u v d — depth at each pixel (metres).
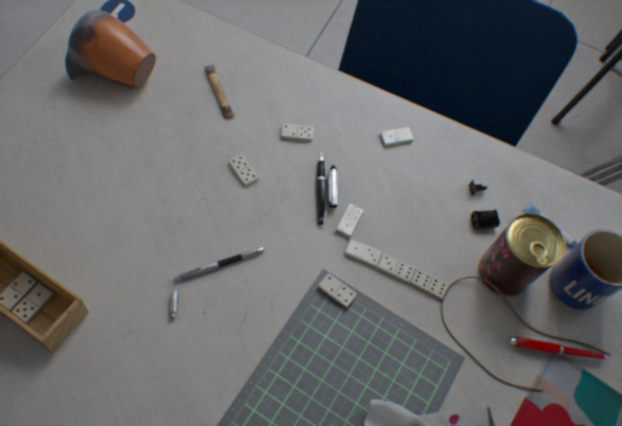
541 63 1.125
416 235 0.902
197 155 0.922
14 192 0.859
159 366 0.773
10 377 0.745
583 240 0.817
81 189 0.873
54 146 0.900
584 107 2.050
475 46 1.152
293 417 0.760
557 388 0.819
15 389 0.740
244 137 0.947
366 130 0.980
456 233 0.912
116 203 0.870
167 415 0.747
